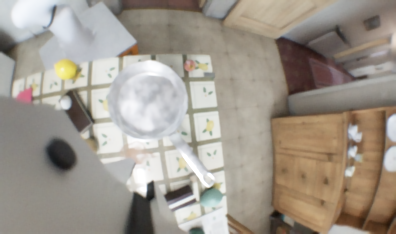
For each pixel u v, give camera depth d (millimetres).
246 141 1376
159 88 405
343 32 1228
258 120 1442
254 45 1517
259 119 1447
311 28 1405
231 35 1420
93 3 748
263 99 1486
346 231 589
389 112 387
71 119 289
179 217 399
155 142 397
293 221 1200
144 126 386
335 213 644
